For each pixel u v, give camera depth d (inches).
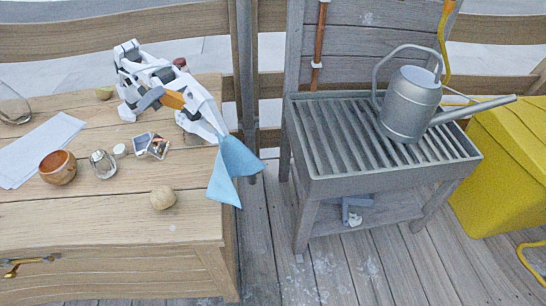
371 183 27.53
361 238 42.62
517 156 30.23
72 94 30.56
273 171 52.53
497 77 42.65
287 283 37.45
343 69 34.75
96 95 30.14
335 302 35.32
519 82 44.28
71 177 20.20
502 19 33.99
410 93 25.96
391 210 39.71
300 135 29.70
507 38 36.56
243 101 36.39
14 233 16.88
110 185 20.53
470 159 27.67
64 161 21.41
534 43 37.95
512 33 35.98
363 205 40.17
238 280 37.61
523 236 41.60
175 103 16.14
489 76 42.29
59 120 26.42
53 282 25.34
